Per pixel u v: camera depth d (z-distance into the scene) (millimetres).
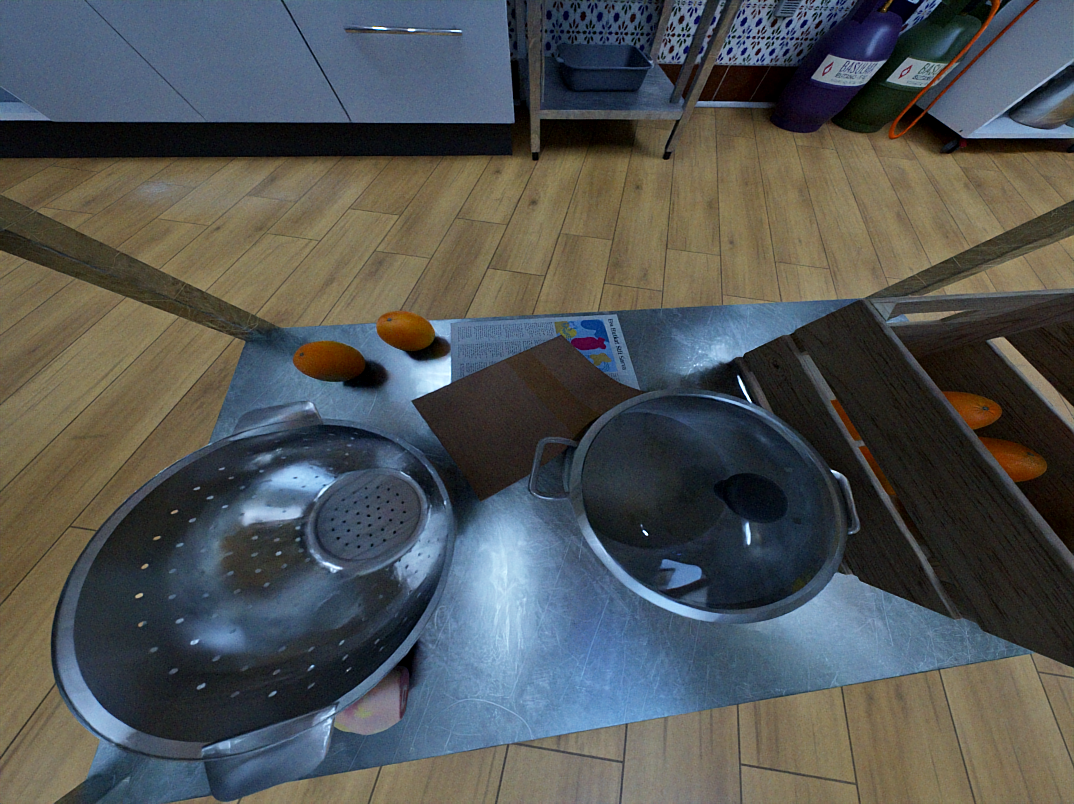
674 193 937
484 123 888
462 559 292
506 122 851
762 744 393
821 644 275
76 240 229
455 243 791
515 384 375
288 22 625
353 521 290
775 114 1158
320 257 747
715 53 746
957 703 420
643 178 966
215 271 712
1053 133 1069
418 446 339
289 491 281
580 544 302
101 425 539
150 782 220
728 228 871
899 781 383
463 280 734
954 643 279
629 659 264
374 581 259
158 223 775
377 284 716
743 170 1014
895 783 382
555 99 868
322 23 631
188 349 615
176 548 221
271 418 225
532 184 925
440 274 740
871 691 422
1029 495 321
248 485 258
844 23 907
